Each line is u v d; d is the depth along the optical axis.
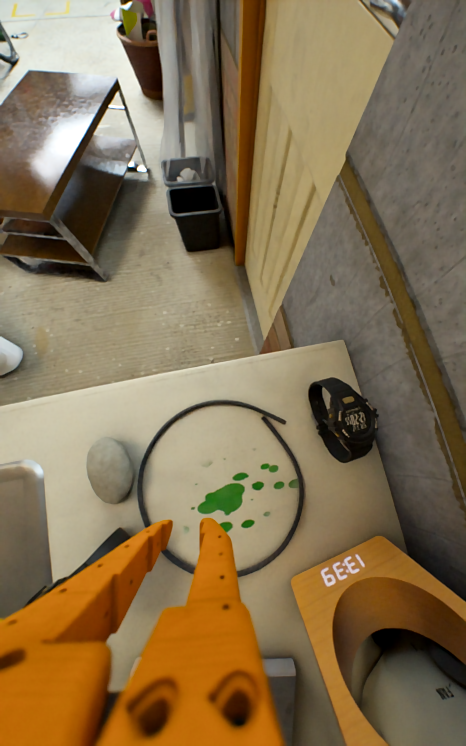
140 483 0.160
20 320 1.073
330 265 0.204
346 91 0.266
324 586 0.141
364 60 0.227
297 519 0.165
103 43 1.662
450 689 0.106
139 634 0.142
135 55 1.267
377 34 0.202
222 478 0.170
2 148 0.776
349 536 0.169
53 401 0.170
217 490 0.167
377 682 0.134
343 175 0.160
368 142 0.128
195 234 1.123
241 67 0.481
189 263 1.234
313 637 0.112
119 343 1.097
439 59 0.080
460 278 0.098
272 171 0.589
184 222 1.033
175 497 0.164
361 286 0.169
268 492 0.171
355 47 0.232
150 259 1.216
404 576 0.128
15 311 1.080
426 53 0.083
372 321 0.165
